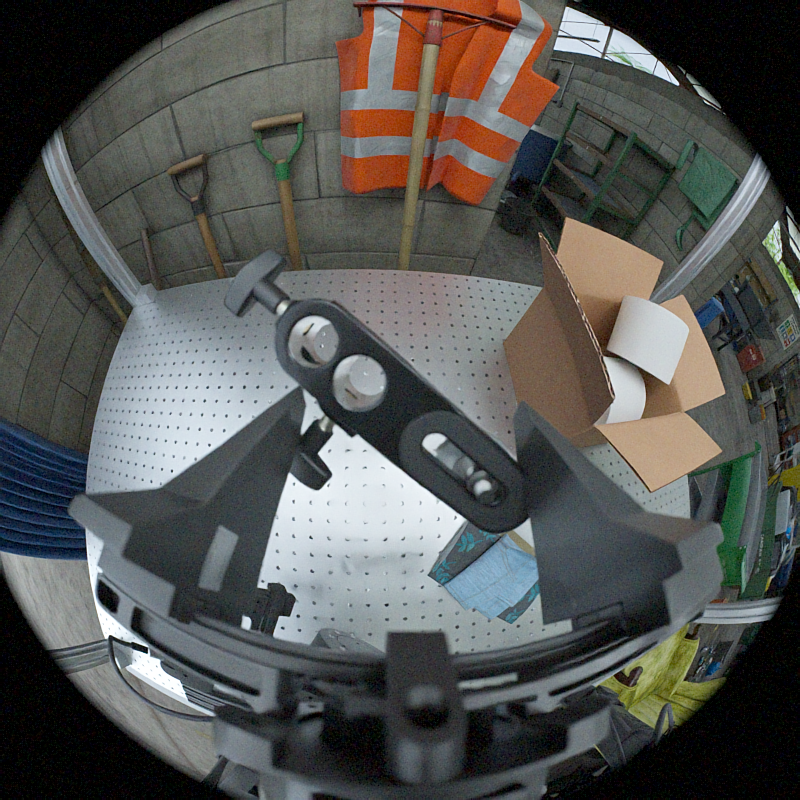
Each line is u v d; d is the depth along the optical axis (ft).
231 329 1.476
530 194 7.599
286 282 1.639
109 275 1.101
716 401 5.192
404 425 0.289
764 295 4.025
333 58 0.802
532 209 5.705
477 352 1.554
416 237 2.595
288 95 1.045
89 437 2.423
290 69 0.817
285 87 0.967
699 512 2.657
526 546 1.151
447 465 0.326
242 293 0.290
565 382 1.029
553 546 0.227
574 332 0.833
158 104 0.578
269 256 0.292
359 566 1.089
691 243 2.478
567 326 0.915
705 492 2.807
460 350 1.548
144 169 1.121
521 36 0.426
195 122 0.967
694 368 0.925
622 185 3.724
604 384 0.636
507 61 0.681
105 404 1.189
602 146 3.696
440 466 0.299
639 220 3.626
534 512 0.270
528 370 1.326
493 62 0.734
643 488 1.318
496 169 1.567
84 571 2.056
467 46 0.643
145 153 0.971
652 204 3.099
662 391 1.112
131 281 1.322
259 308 1.547
